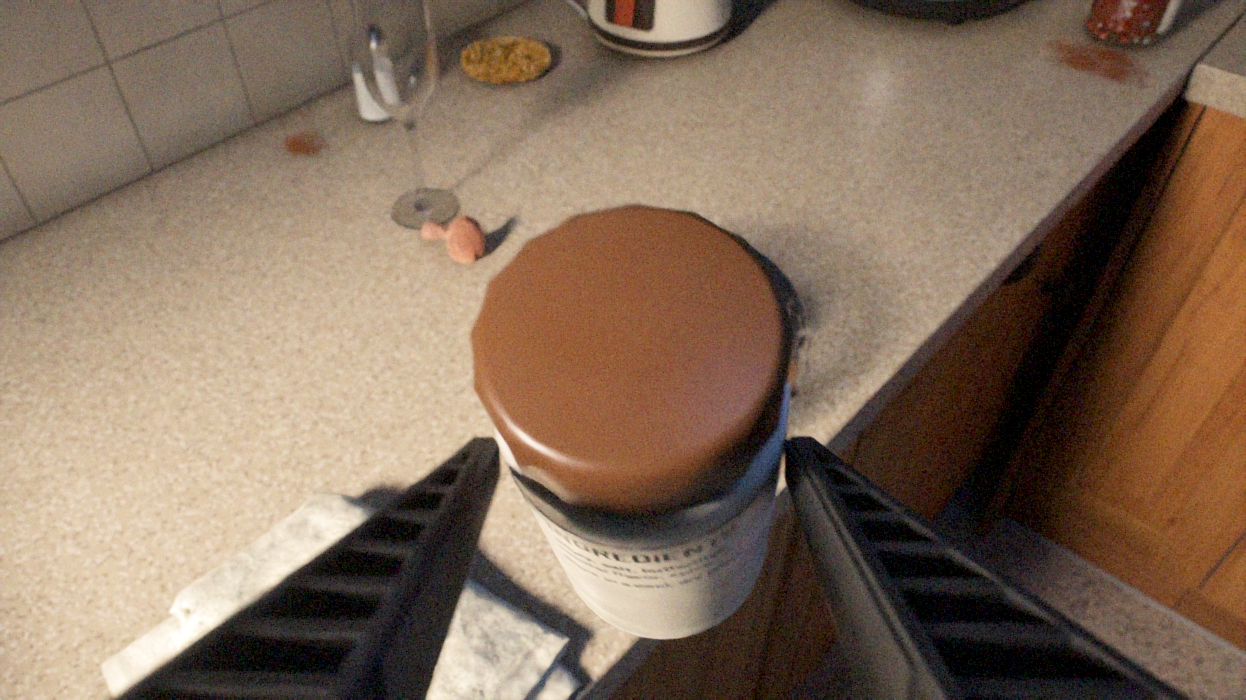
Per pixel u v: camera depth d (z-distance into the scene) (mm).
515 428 137
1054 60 983
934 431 1122
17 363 679
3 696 500
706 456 133
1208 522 1312
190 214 806
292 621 103
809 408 640
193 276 747
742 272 145
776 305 142
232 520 579
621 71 976
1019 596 107
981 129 889
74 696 500
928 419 1058
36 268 756
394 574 124
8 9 701
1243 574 1320
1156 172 1101
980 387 1215
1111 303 1231
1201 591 1385
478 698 467
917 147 868
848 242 769
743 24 1050
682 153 865
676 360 139
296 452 617
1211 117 1029
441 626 123
